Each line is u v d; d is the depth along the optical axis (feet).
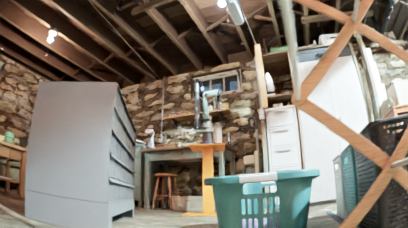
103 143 3.205
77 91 3.388
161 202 10.079
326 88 7.588
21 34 8.945
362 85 7.031
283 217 2.342
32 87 11.434
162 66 13.551
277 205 3.926
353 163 2.390
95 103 3.373
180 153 9.178
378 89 6.328
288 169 7.338
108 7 7.971
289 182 2.395
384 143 1.524
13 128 9.900
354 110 6.955
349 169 2.585
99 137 3.223
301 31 10.294
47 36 9.351
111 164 3.351
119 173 3.952
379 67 8.677
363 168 1.911
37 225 2.334
